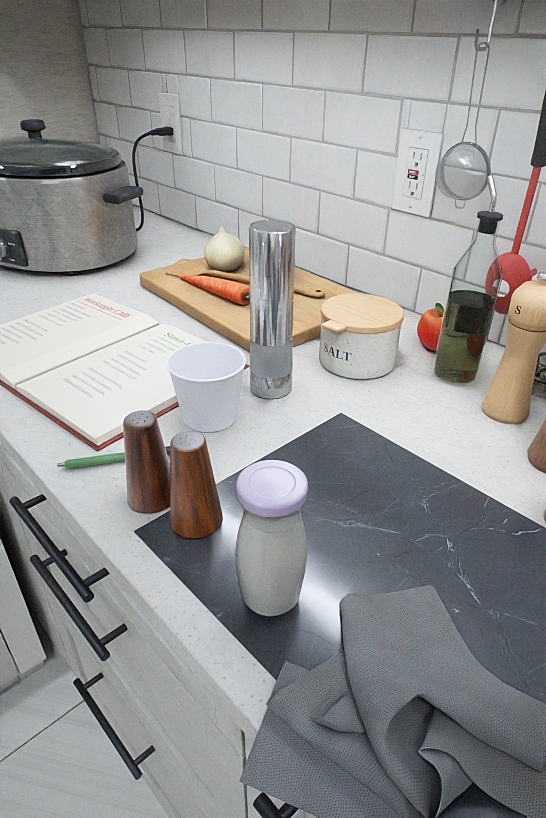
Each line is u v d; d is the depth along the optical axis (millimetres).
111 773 1179
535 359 634
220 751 581
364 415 683
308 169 980
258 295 636
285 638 431
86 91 1392
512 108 702
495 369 780
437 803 328
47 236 987
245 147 1074
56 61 1319
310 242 1043
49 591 1041
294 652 421
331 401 707
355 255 976
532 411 695
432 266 871
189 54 1090
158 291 964
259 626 439
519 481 586
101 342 804
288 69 930
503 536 521
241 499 381
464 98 738
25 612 1171
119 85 1303
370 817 333
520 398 655
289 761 359
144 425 498
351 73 847
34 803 1132
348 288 1016
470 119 743
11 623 1157
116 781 1167
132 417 508
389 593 465
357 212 938
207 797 723
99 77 1350
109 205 1012
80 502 552
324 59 872
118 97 1324
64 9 1285
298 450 623
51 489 568
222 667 412
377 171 878
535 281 608
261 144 1040
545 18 638
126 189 1014
